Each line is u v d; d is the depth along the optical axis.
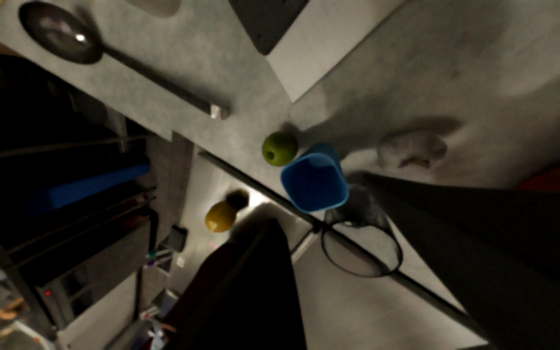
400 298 0.334
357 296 0.371
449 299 0.283
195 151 0.389
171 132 0.333
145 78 0.298
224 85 0.257
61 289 1.637
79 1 0.280
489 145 0.192
